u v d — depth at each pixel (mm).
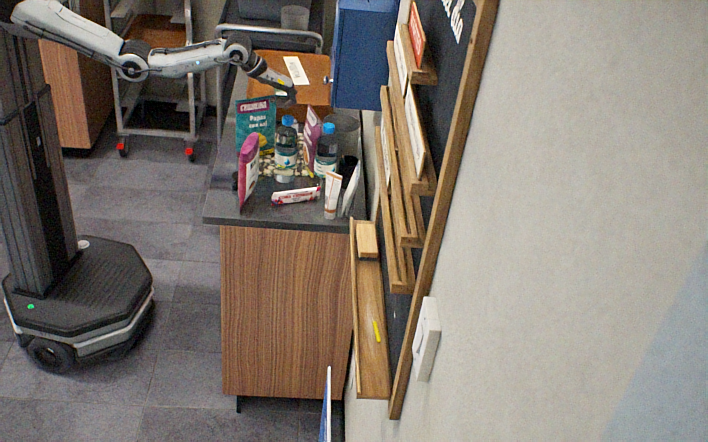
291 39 2920
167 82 3962
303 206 1985
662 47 429
